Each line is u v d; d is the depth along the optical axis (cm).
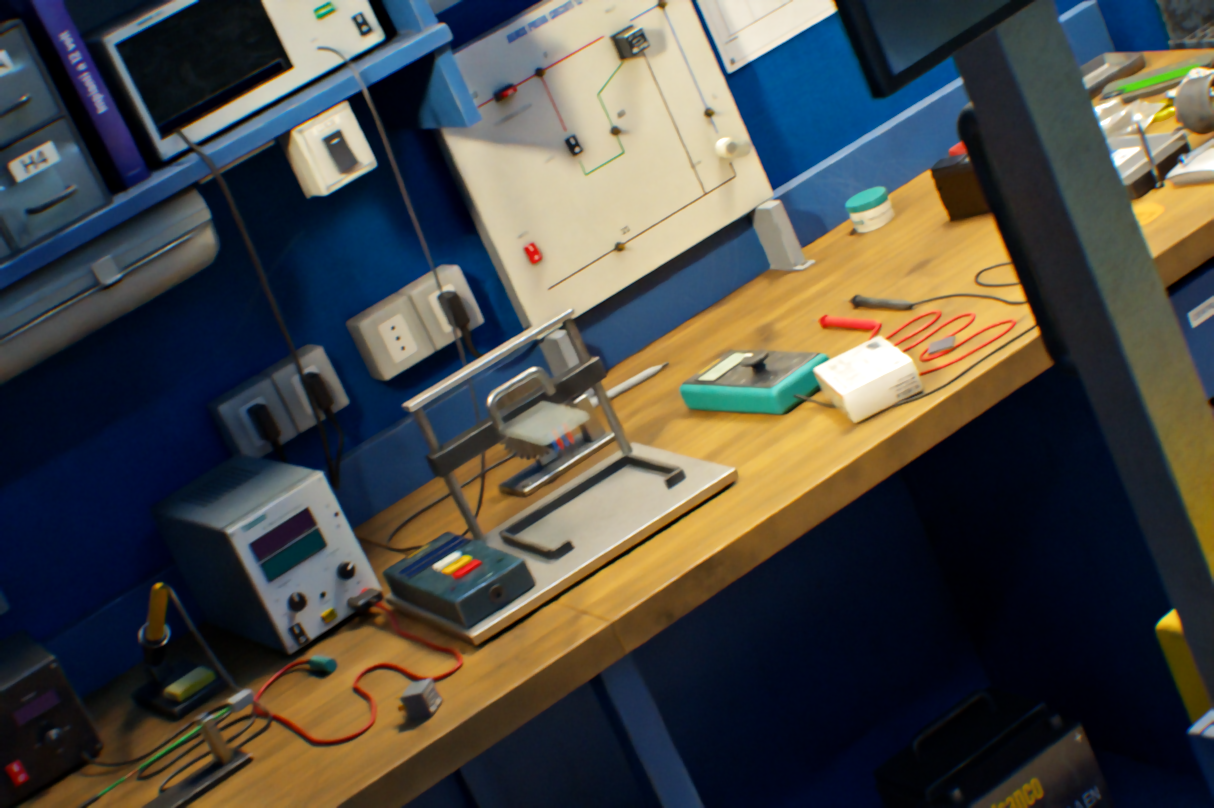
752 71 345.0
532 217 324.7
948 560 358.2
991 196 169.8
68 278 278.4
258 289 315.2
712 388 301.7
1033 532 335.6
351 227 320.2
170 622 310.2
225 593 295.8
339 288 320.1
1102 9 371.2
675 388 317.7
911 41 152.6
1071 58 161.5
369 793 250.5
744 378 299.1
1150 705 333.9
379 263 322.3
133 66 284.2
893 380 280.9
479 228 323.7
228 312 313.6
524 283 325.0
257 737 272.6
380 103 317.9
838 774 355.9
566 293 327.8
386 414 324.4
